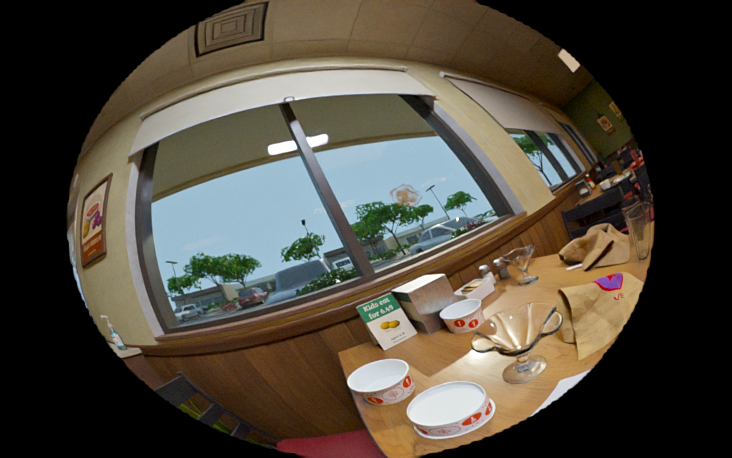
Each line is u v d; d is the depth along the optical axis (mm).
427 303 445
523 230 842
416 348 370
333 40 1012
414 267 669
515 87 2058
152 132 630
